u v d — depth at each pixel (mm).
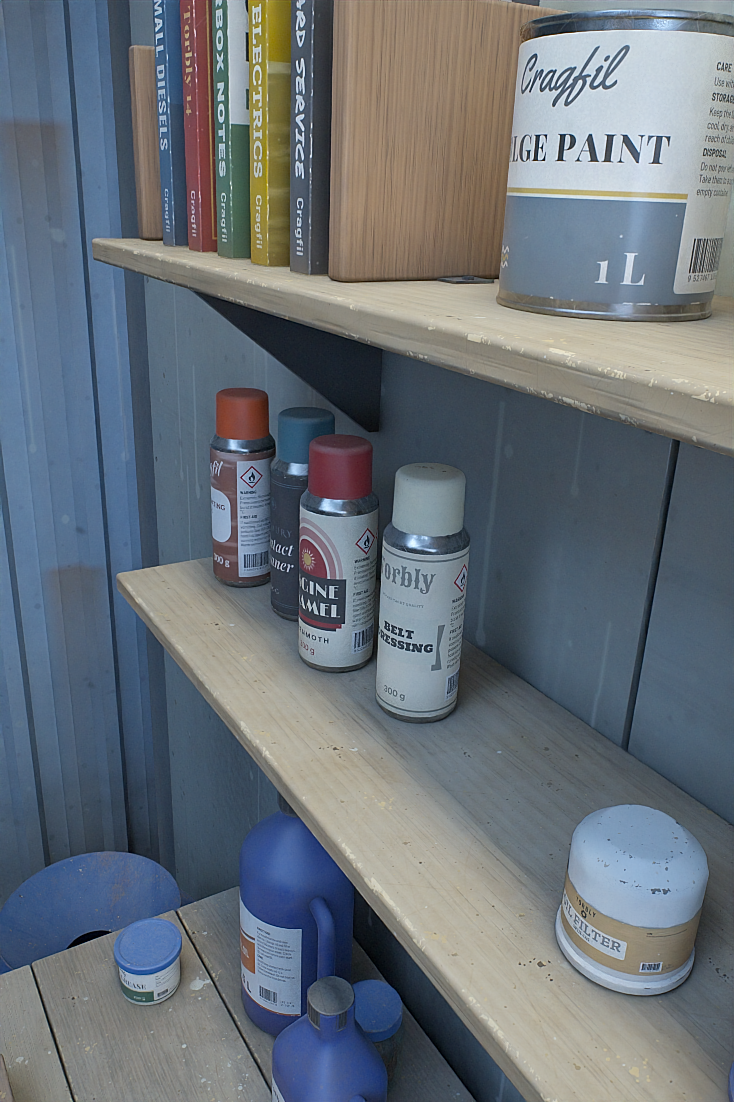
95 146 1632
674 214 409
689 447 603
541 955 505
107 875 1524
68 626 1920
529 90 421
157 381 1525
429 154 544
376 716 726
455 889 550
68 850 2109
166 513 1601
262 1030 1005
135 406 1702
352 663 785
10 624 1823
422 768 663
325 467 725
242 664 796
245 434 888
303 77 542
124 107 1484
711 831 609
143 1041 988
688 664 634
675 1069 442
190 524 1499
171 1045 985
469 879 558
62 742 2007
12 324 1660
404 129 530
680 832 484
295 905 920
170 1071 956
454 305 460
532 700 757
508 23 542
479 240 583
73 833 2102
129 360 1687
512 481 766
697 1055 450
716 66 390
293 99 557
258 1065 969
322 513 732
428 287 538
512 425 754
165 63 722
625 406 314
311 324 501
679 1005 477
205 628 857
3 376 1684
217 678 772
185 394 1418
